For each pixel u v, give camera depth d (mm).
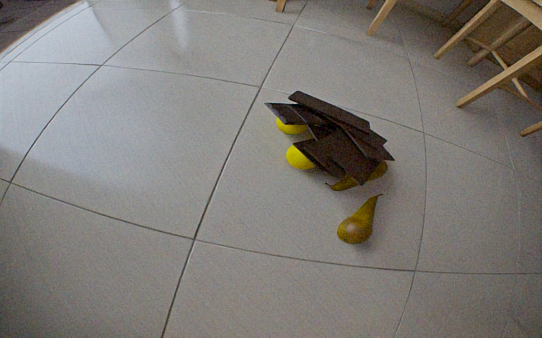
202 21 598
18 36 507
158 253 349
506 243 449
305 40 613
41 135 390
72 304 284
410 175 474
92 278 311
